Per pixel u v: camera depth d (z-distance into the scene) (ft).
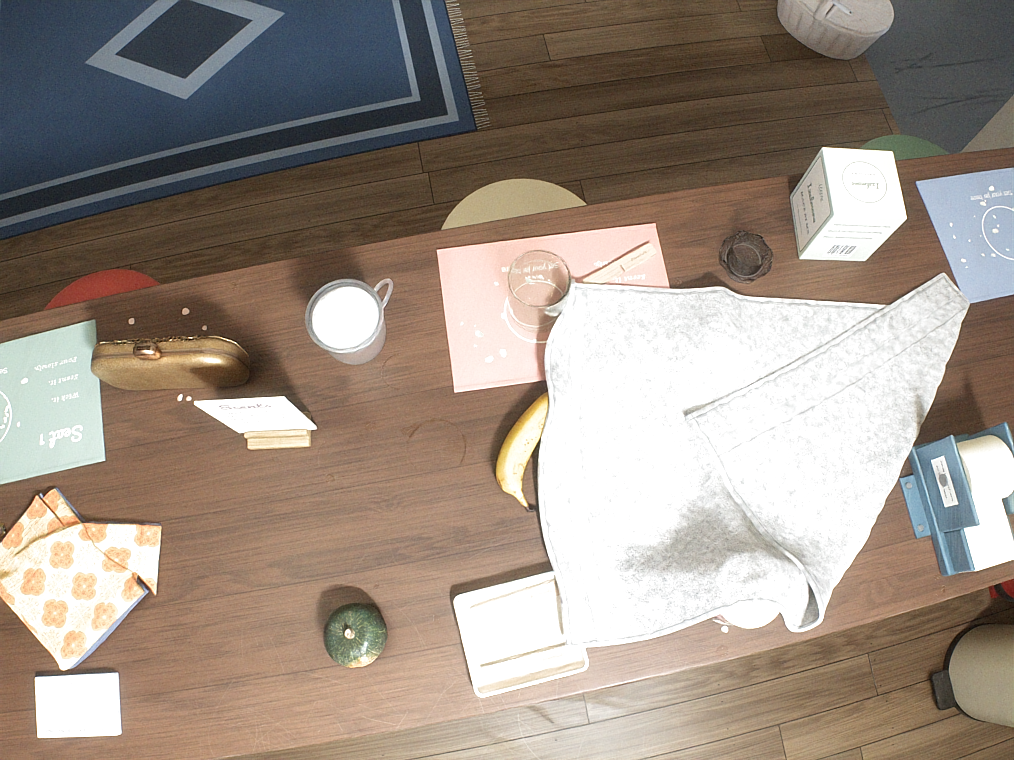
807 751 5.409
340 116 6.934
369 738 5.440
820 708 5.499
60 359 3.084
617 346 3.094
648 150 6.853
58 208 6.673
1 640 2.759
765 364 3.076
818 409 3.020
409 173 6.769
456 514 2.925
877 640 5.640
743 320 3.094
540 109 6.972
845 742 5.423
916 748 5.397
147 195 6.703
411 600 2.832
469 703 2.727
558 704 5.520
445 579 2.855
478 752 5.419
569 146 6.857
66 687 2.679
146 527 2.866
